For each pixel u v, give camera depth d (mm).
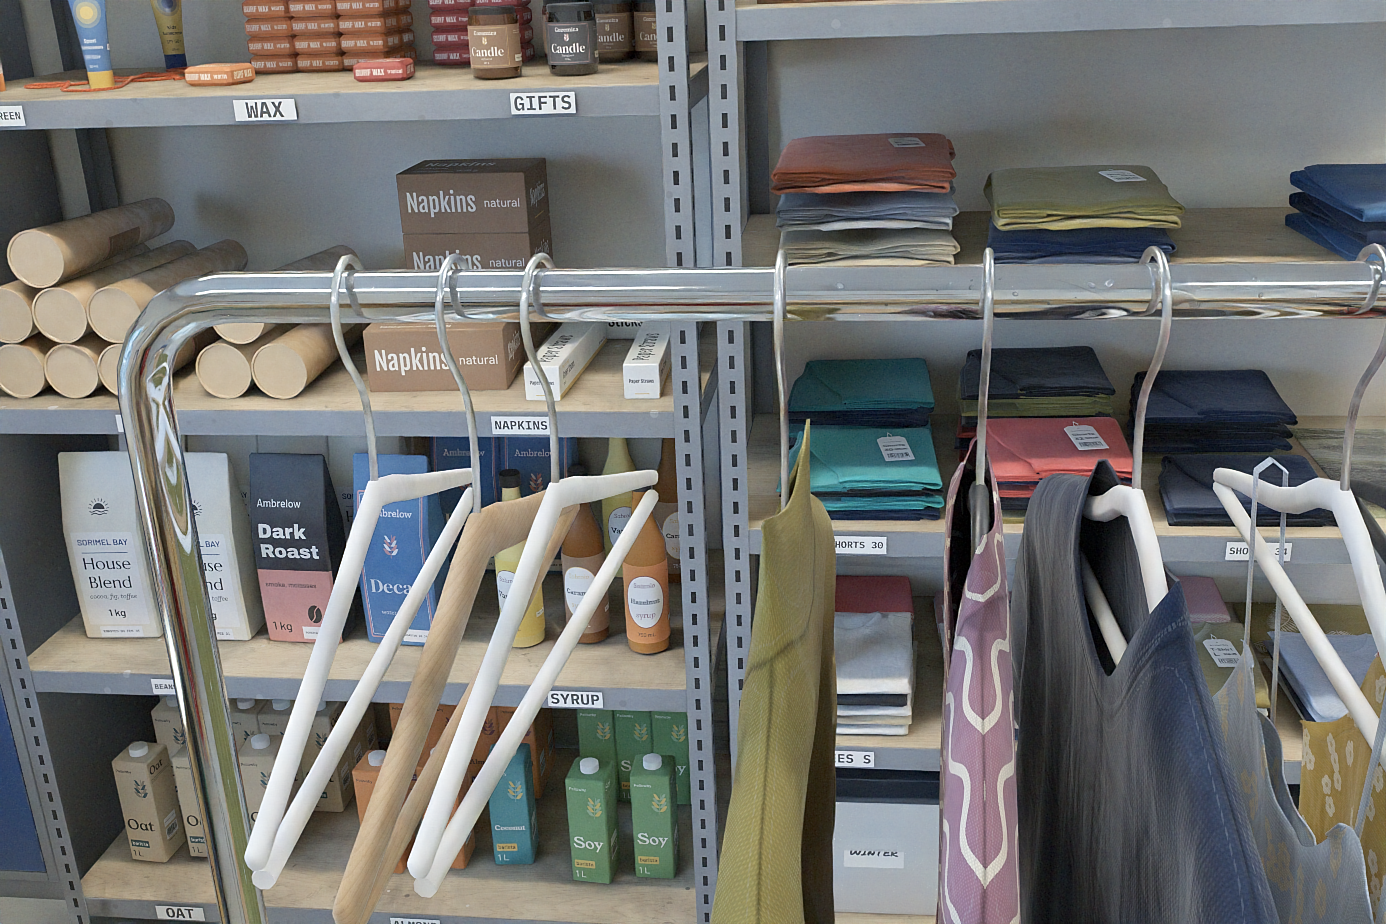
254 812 2562
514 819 2501
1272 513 2008
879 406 2294
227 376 2150
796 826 527
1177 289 578
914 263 1970
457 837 534
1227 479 798
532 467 2530
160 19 2371
